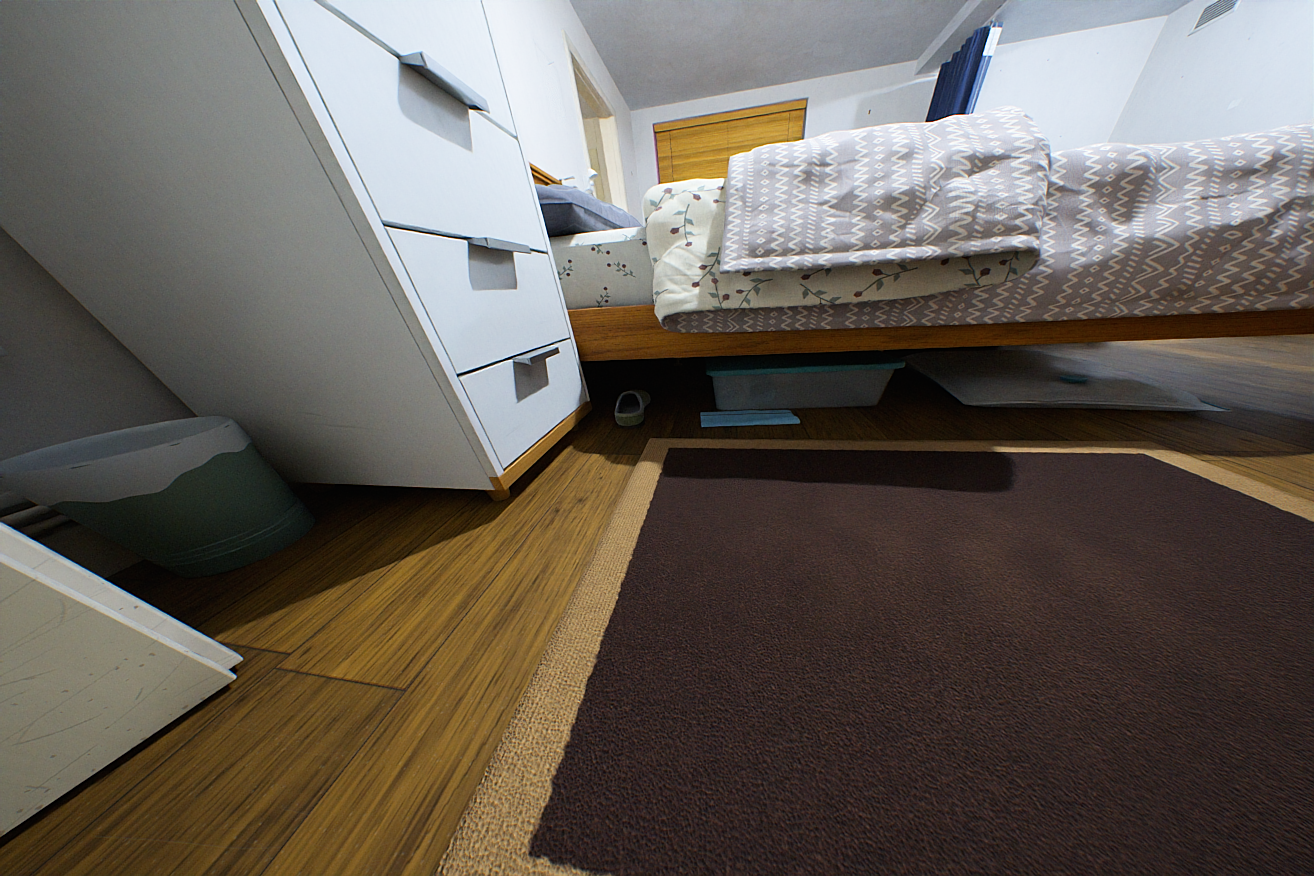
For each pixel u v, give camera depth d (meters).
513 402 0.551
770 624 0.338
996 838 0.201
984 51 2.240
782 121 3.095
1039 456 0.588
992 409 0.812
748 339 0.733
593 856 0.204
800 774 0.234
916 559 0.401
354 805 0.239
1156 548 0.392
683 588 0.386
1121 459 0.562
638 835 0.211
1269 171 0.487
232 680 0.318
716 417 0.886
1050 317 0.583
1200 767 0.224
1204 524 0.420
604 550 0.447
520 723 0.271
